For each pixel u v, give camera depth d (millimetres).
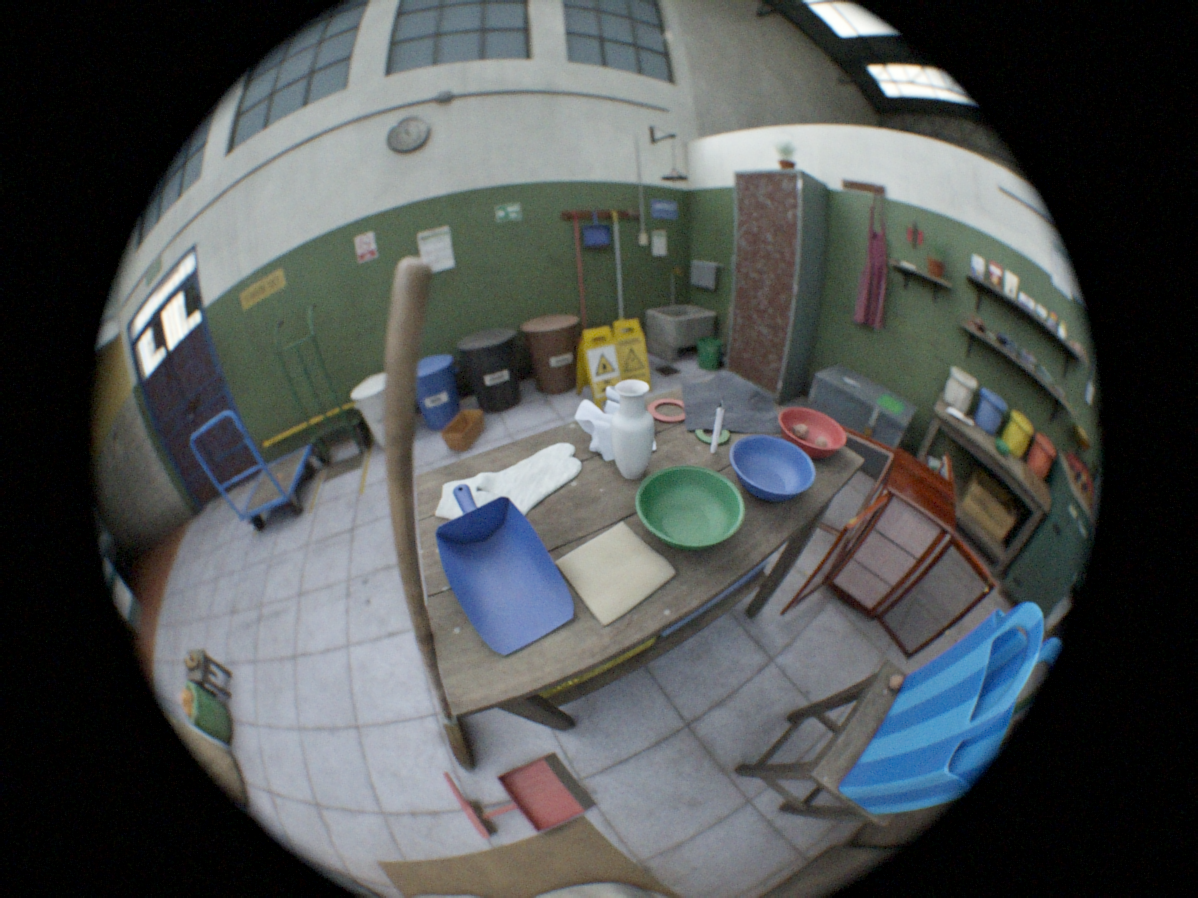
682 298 3306
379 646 967
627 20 1082
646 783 583
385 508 1665
